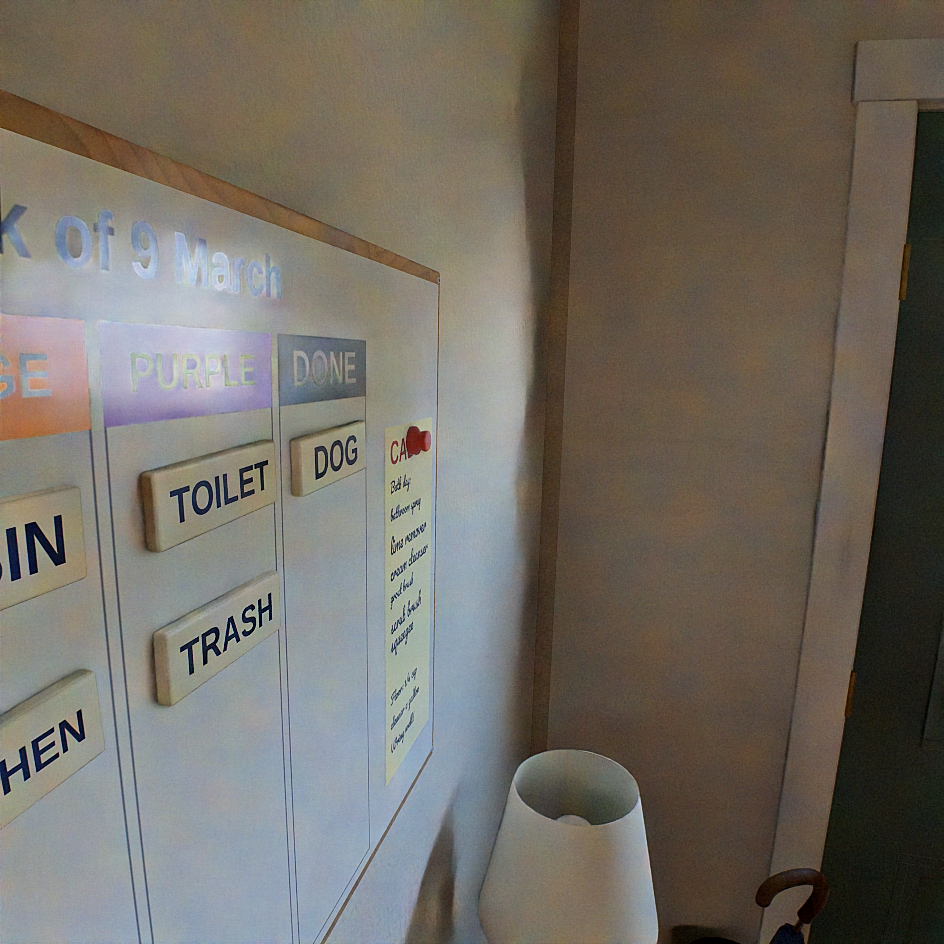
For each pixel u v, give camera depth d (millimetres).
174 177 243
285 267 320
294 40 336
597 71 1162
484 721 921
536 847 686
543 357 1220
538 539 1311
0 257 176
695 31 1111
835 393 1131
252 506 294
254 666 316
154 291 235
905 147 1043
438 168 573
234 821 306
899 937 1274
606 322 1230
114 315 218
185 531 250
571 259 1228
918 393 1118
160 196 234
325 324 364
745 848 1324
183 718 266
